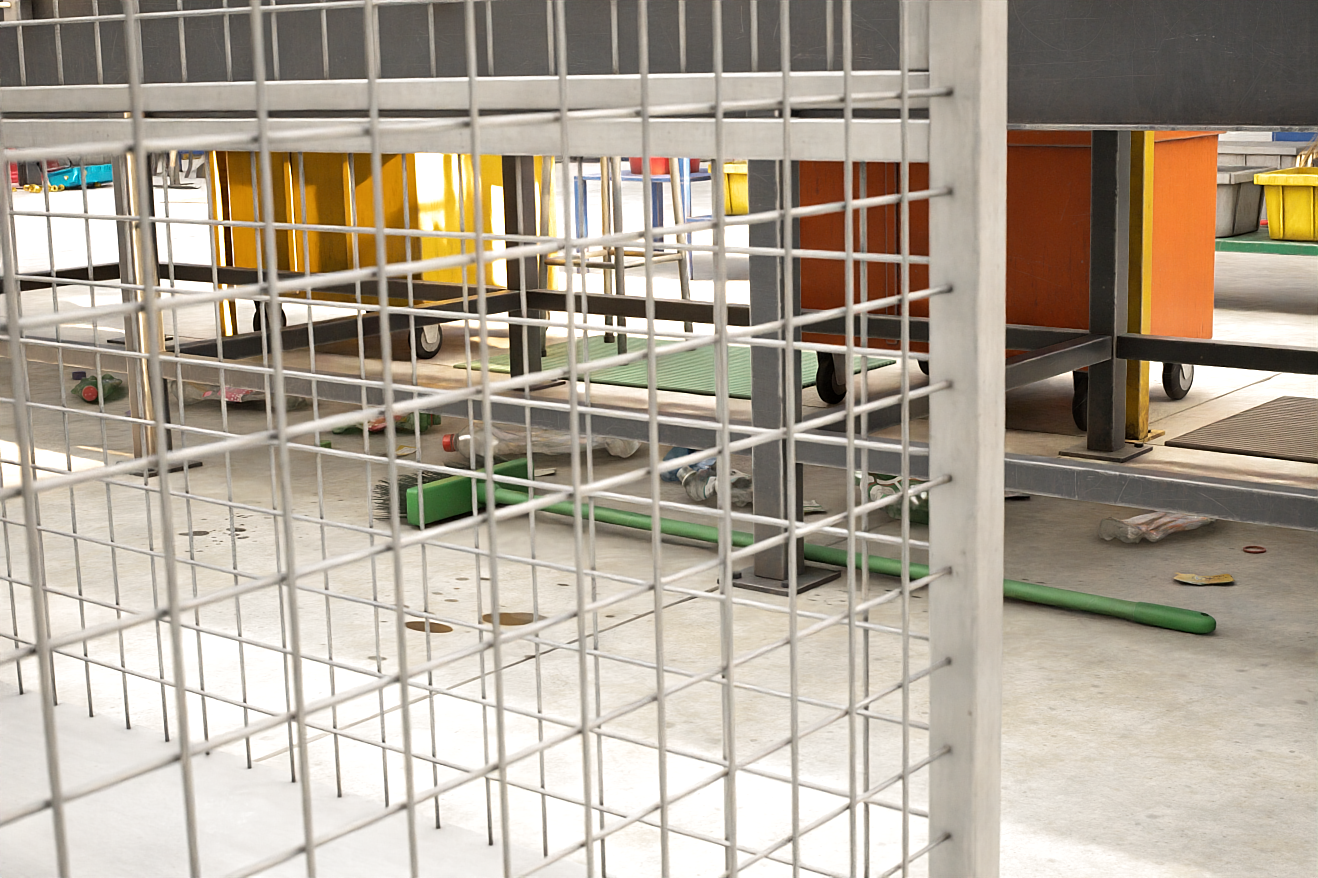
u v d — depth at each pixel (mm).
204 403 4116
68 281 1491
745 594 2577
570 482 3271
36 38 3527
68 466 1540
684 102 1093
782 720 2093
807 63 2501
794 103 870
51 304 5892
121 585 2701
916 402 2833
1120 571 2636
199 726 2121
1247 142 7539
